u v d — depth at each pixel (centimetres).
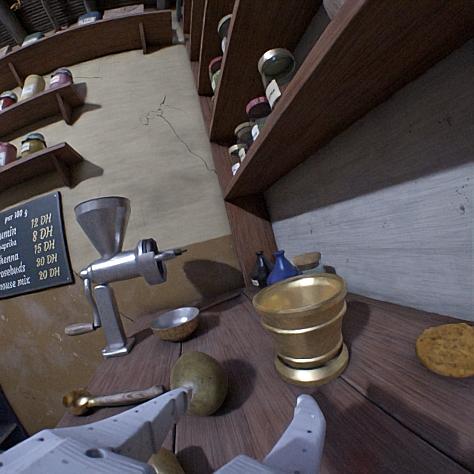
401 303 26.0
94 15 49.6
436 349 12.1
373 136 25.2
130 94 67.9
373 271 31.7
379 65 13.8
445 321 17.2
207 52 51.1
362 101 21.0
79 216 32.6
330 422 12.3
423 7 6.1
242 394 19.4
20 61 43.0
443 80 12.3
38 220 54.1
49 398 46.9
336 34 10.7
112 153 64.7
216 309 53.7
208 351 31.7
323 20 23.4
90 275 34.8
